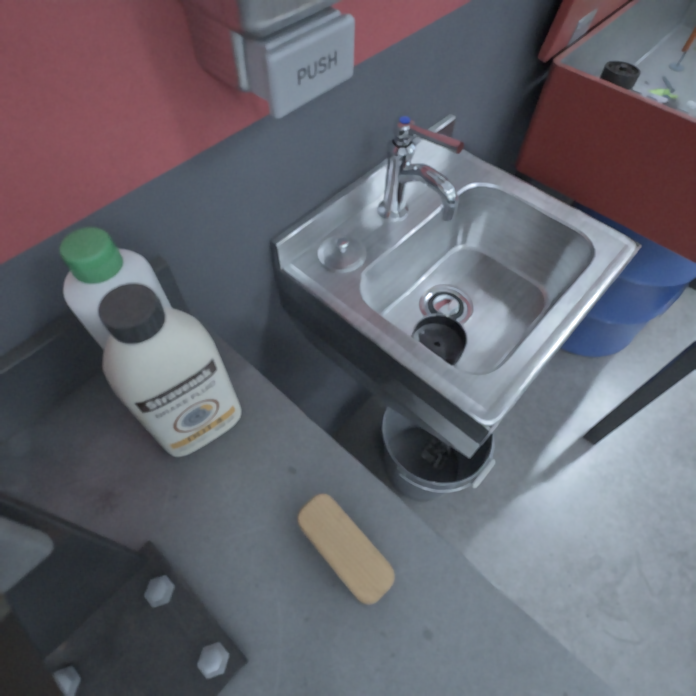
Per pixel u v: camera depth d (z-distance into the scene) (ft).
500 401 1.789
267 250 2.052
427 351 1.907
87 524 1.384
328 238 2.212
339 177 2.131
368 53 1.790
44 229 1.257
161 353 1.086
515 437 4.683
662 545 4.167
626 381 5.043
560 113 2.845
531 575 4.021
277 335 2.581
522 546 4.143
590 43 2.923
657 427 4.767
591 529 4.229
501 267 2.690
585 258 2.286
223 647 1.206
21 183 1.146
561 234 2.369
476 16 2.186
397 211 2.282
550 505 4.336
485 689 1.191
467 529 4.211
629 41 3.522
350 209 2.266
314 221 2.097
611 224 3.957
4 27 0.949
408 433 4.672
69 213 1.282
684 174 2.592
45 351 1.421
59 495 1.427
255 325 2.348
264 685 1.187
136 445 1.515
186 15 1.180
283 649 1.228
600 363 5.158
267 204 1.872
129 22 1.114
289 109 1.202
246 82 1.200
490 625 1.265
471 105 2.682
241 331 2.284
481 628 1.261
